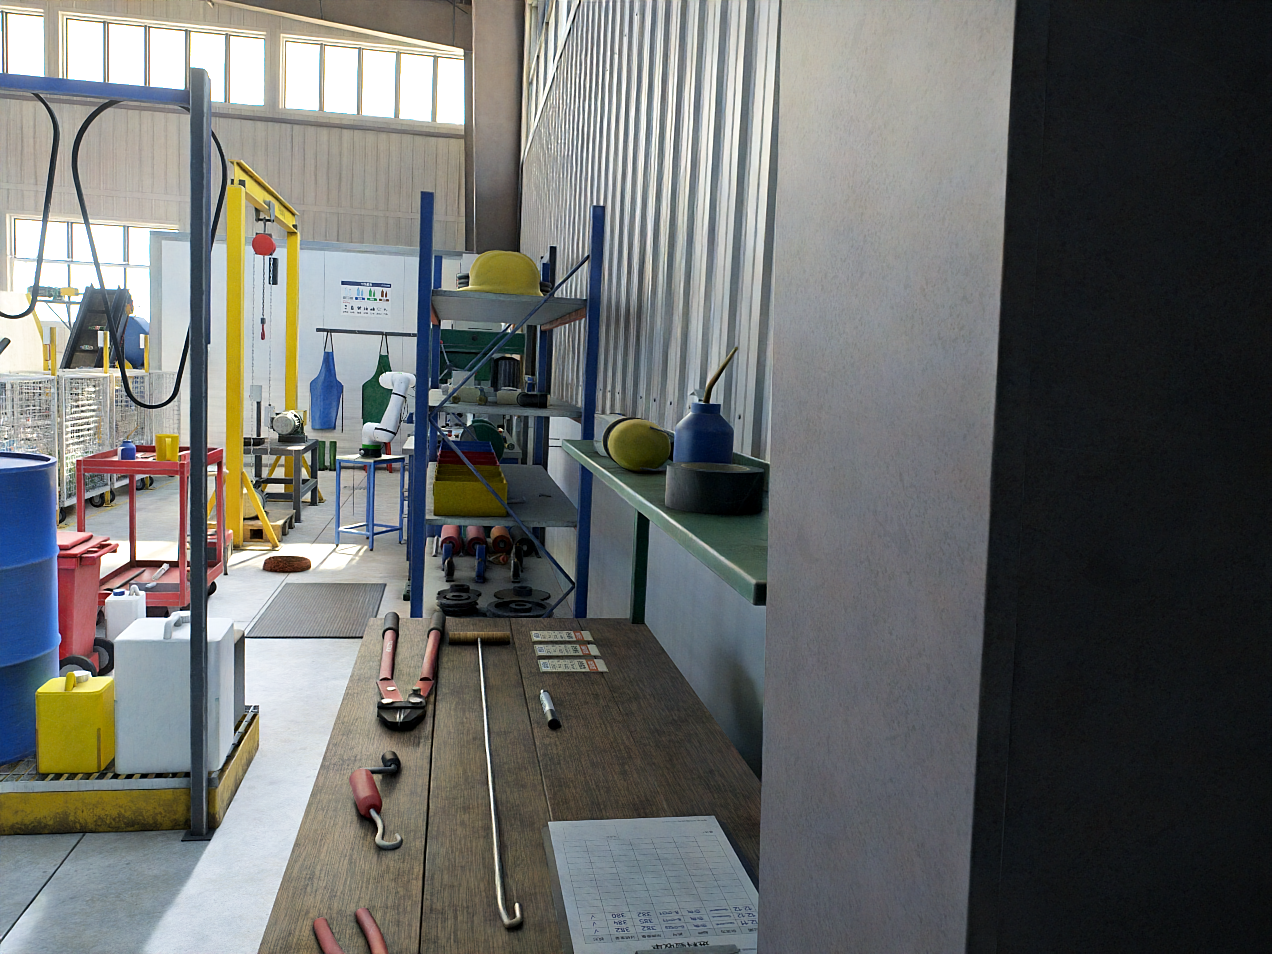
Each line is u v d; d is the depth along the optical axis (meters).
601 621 2.148
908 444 0.423
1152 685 0.527
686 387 2.531
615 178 3.798
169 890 2.513
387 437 7.027
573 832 1.158
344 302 11.877
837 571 0.504
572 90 5.427
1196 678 0.532
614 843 1.136
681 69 2.690
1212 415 0.514
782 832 0.595
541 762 1.368
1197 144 0.494
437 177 18.966
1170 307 0.502
